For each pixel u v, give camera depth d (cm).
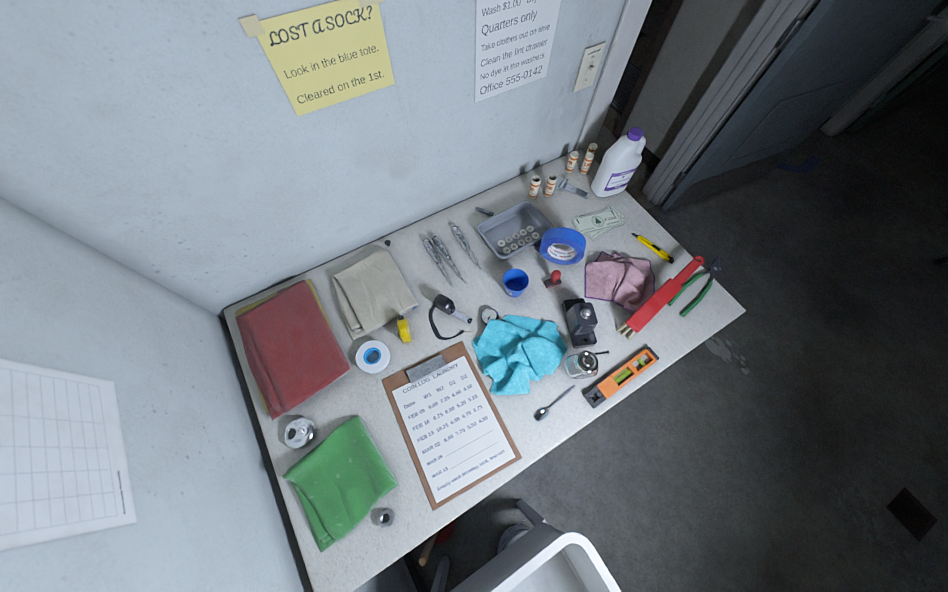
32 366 42.2
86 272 57.9
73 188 53.9
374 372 84.4
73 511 38.5
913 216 230.4
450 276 97.9
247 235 77.8
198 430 63.8
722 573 143.1
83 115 47.9
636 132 93.9
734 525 150.6
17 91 43.0
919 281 208.2
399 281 93.7
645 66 209.5
